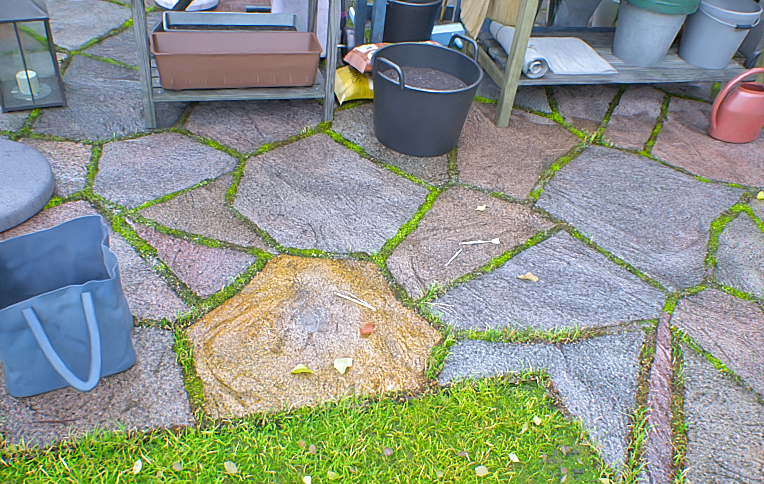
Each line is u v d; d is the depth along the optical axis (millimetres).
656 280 2178
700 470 1641
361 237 2165
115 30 3088
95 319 1475
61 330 1502
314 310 1894
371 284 2004
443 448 1604
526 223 2334
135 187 2226
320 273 2015
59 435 1510
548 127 2877
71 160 2303
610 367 1865
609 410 1749
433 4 3044
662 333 1993
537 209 2394
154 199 2185
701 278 2213
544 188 2510
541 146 2748
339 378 1724
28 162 2155
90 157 2328
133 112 2582
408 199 2356
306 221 2195
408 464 1541
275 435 1565
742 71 3062
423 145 2532
